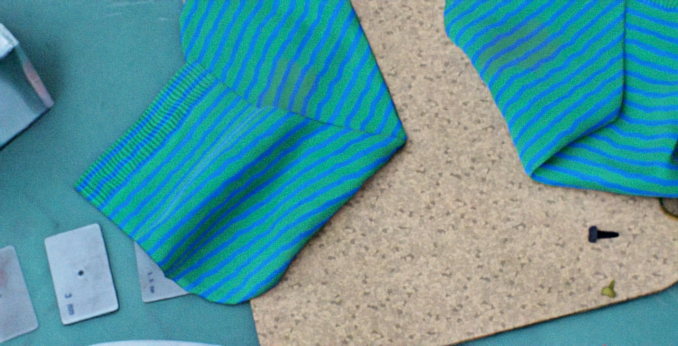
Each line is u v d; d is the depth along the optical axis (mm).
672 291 1000
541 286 1005
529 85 1033
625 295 998
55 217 1053
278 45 1064
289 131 1032
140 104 1074
